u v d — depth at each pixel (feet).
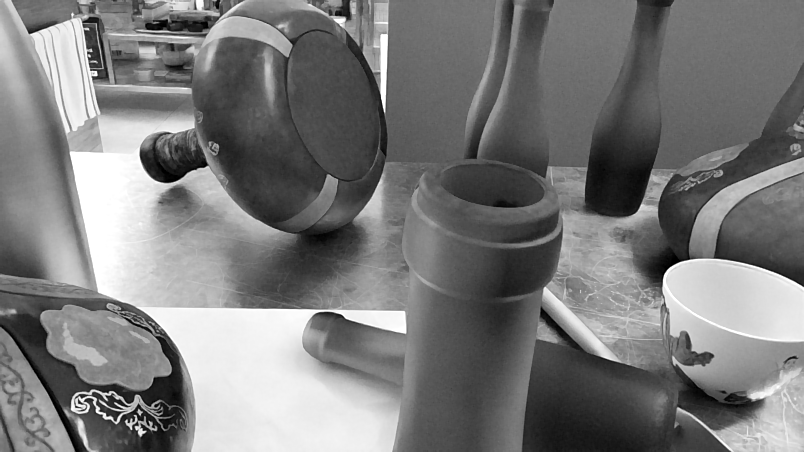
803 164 1.517
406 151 2.676
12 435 0.733
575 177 2.317
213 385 1.232
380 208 1.998
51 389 0.787
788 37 2.521
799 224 1.446
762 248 1.462
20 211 1.126
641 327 1.478
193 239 1.759
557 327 1.462
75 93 6.865
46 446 0.745
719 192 1.583
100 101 13.012
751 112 2.653
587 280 1.659
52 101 1.149
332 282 1.591
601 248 1.825
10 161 1.086
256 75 1.477
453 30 2.463
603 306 1.551
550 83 2.569
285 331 1.398
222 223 1.854
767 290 1.337
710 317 1.396
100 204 1.930
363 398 1.219
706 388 1.231
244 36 1.508
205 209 1.933
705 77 2.580
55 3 6.829
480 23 2.455
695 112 2.644
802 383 1.325
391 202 2.043
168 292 1.517
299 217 1.613
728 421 1.212
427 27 2.455
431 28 2.457
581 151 2.703
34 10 6.413
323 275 1.620
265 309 1.470
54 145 1.149
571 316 1.411
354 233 1.836
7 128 1.069
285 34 1.561
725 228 1.522
